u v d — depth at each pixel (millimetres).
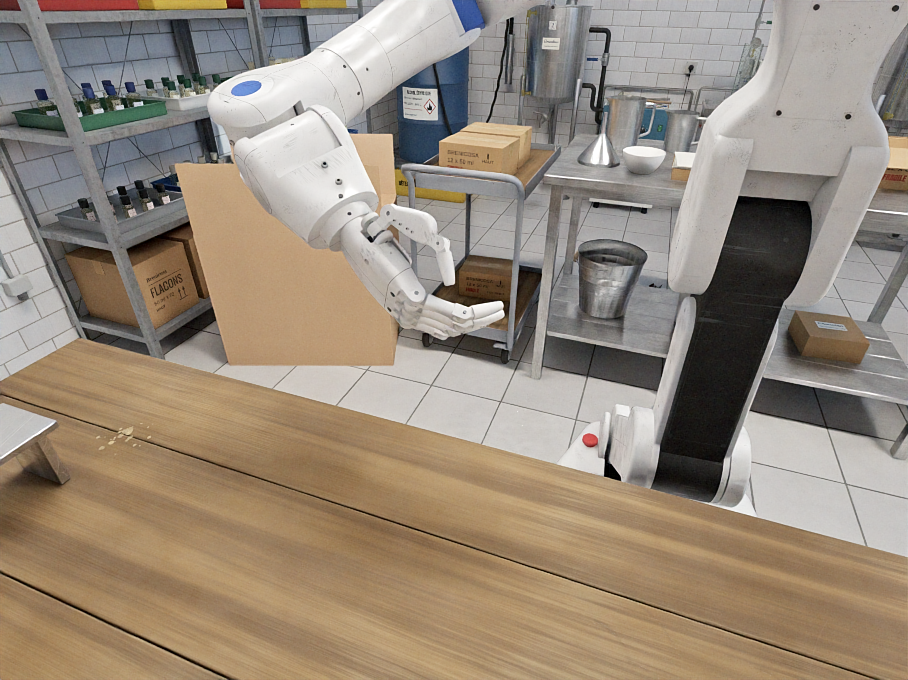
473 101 4538
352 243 464
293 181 462
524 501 549
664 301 2341
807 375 1885
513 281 2005
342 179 472
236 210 1892
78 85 2149
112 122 1917
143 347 2377
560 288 2436
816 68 591
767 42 3652
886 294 2138
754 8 3584
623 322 2183
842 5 552
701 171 715
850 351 1934
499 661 416
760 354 802
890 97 3229
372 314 2135
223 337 2185
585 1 3894
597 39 3990
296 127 476
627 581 475
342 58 558
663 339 2076
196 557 490
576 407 2059
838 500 1686
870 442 1913
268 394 693
